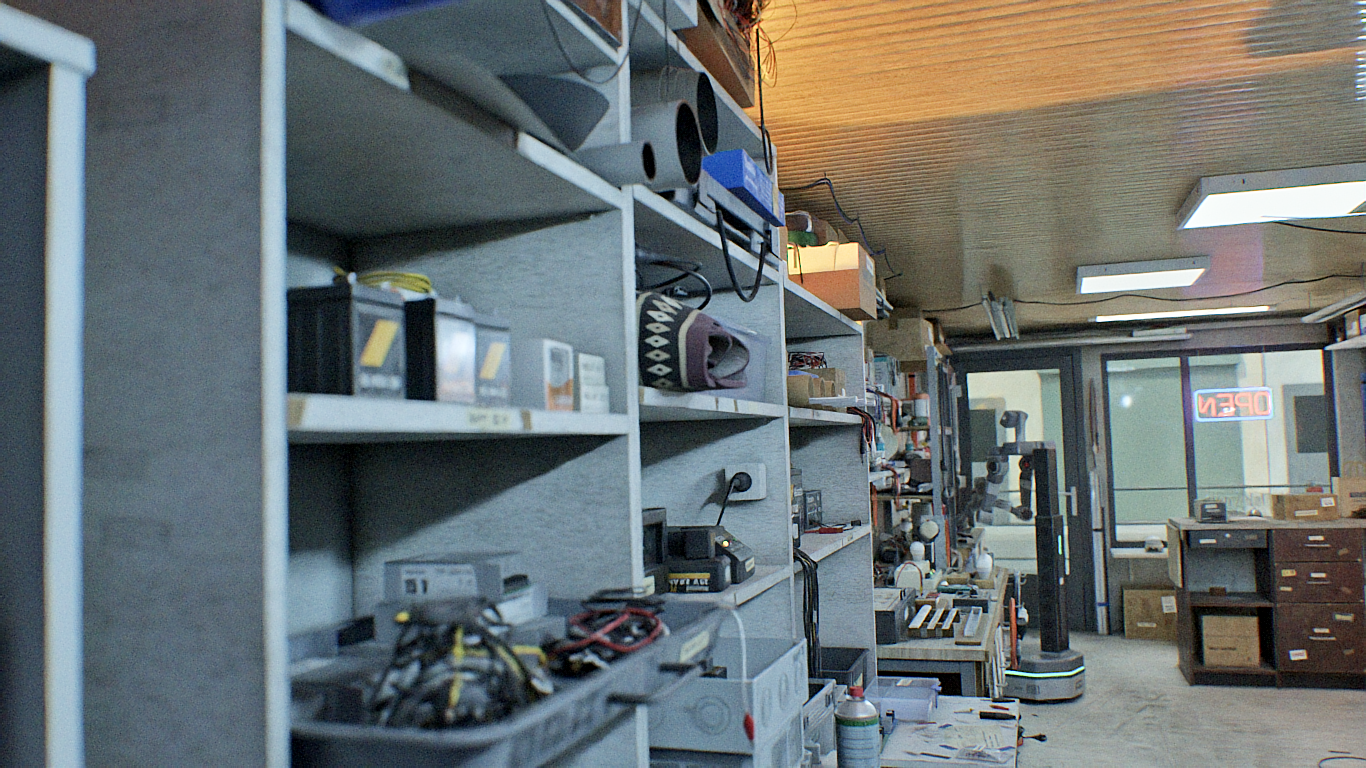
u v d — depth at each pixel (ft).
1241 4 6.706
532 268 4.201
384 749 2.147
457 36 3.799
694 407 4.814
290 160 3.268
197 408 2.197
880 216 12.775
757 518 6.543
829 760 7.229
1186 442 25.535
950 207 12.374
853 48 7.328
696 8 4.726
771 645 4.912
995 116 8.930
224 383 2.177
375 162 3.325
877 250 14.978
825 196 11.651
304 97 2.705
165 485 2.216
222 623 2.149
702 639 3.508
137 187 2.283
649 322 4.345
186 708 2.170
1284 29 7.136
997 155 10.158
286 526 4.046
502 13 3.614
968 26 6.963
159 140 2.269
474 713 2.315
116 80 2.320
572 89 3.437
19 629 1.802
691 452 6.706
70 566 1.826
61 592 1.806
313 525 4.198
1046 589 19.245
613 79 4.125
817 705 5.573
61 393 1.827
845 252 8.441
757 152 6.536
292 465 4.097
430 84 2.791
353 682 2.762
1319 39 7.336
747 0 5.357
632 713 3.971
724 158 5.393
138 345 2.260
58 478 1.812
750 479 6.397
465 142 3.146
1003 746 7.716
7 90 1.876
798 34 7.021
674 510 6.724
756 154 6.580
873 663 9.493
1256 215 12.371
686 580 5.311
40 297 1.823
